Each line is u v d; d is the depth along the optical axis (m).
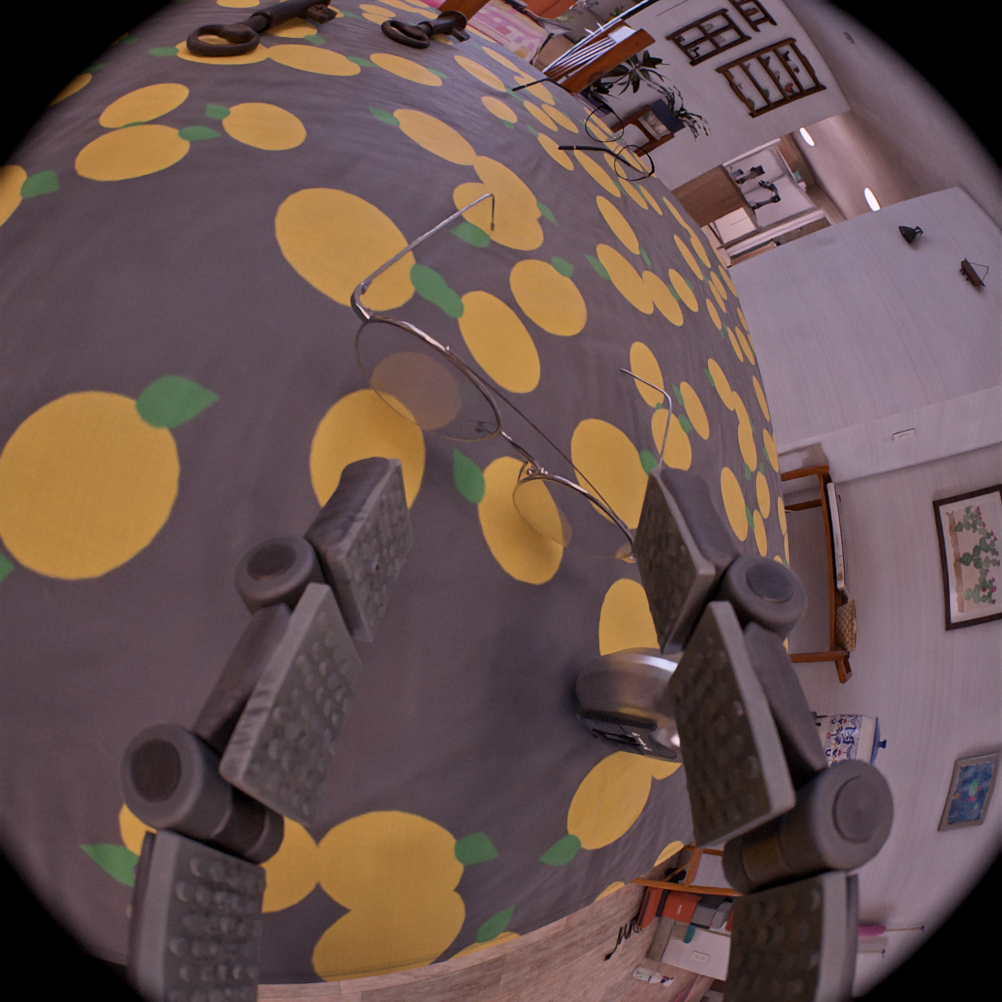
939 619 1.053
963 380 0.795
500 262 0.190
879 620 1.323
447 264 0.166
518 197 0.217
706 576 0.063
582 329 0.224
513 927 0.121
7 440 0.051
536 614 0.162
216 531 0.095
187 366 0.094
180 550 0.088
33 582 0.055
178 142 0.083
